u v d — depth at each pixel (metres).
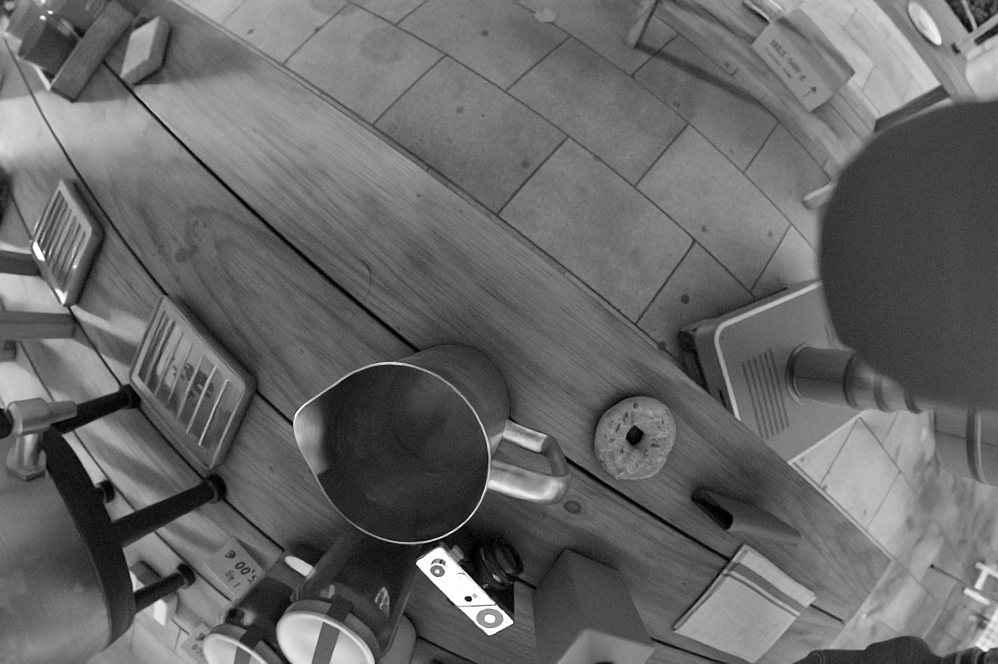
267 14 0.857
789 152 1.309
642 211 1.202
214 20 0.793
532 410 0.350
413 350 0.328
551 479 0.197
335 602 0.195
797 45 0.841
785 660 0.448
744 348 0.988
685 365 1.260
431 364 0.200
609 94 1.156
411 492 0.233
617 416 0.339
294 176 0.290
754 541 0.410
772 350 1.007
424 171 0.318
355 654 0.184
